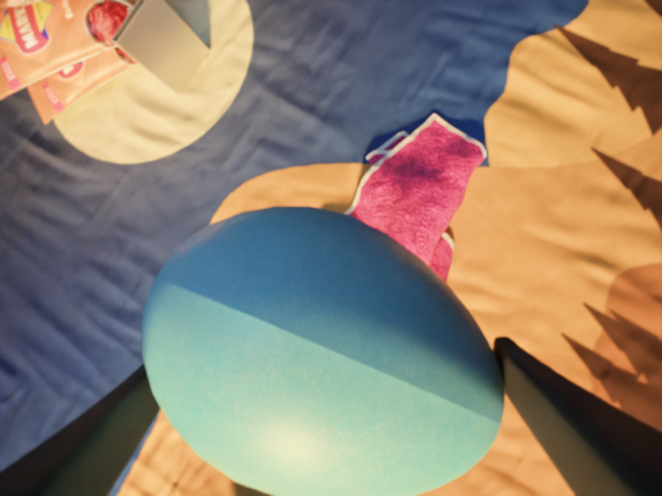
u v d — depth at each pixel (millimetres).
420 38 449
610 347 378
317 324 67
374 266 74
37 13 414
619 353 376
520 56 429
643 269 382
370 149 441
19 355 475
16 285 489
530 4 435
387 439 68
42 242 491
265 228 78
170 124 485
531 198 408
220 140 471
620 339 377
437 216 388
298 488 72
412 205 387
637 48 411
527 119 419
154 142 485
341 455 67
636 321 377
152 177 479
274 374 65
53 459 62
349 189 439
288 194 449
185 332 70
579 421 63
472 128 427
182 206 467
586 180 401
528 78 424
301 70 467
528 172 411
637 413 367
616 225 391
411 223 382
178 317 72
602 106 409
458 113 431
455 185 396
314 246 74
